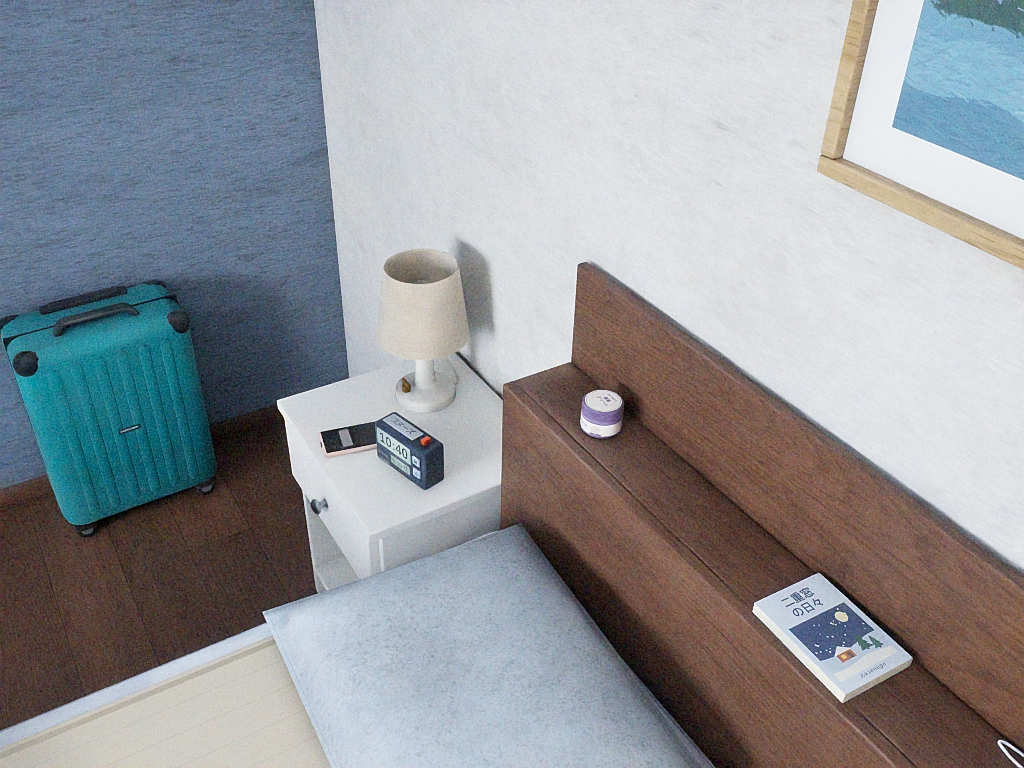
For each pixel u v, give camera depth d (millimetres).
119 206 2185
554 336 1675
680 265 1318
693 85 1193
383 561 1656
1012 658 989
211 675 1374
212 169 2255
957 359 977
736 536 1266
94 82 2027
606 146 1385
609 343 1475
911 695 1067
